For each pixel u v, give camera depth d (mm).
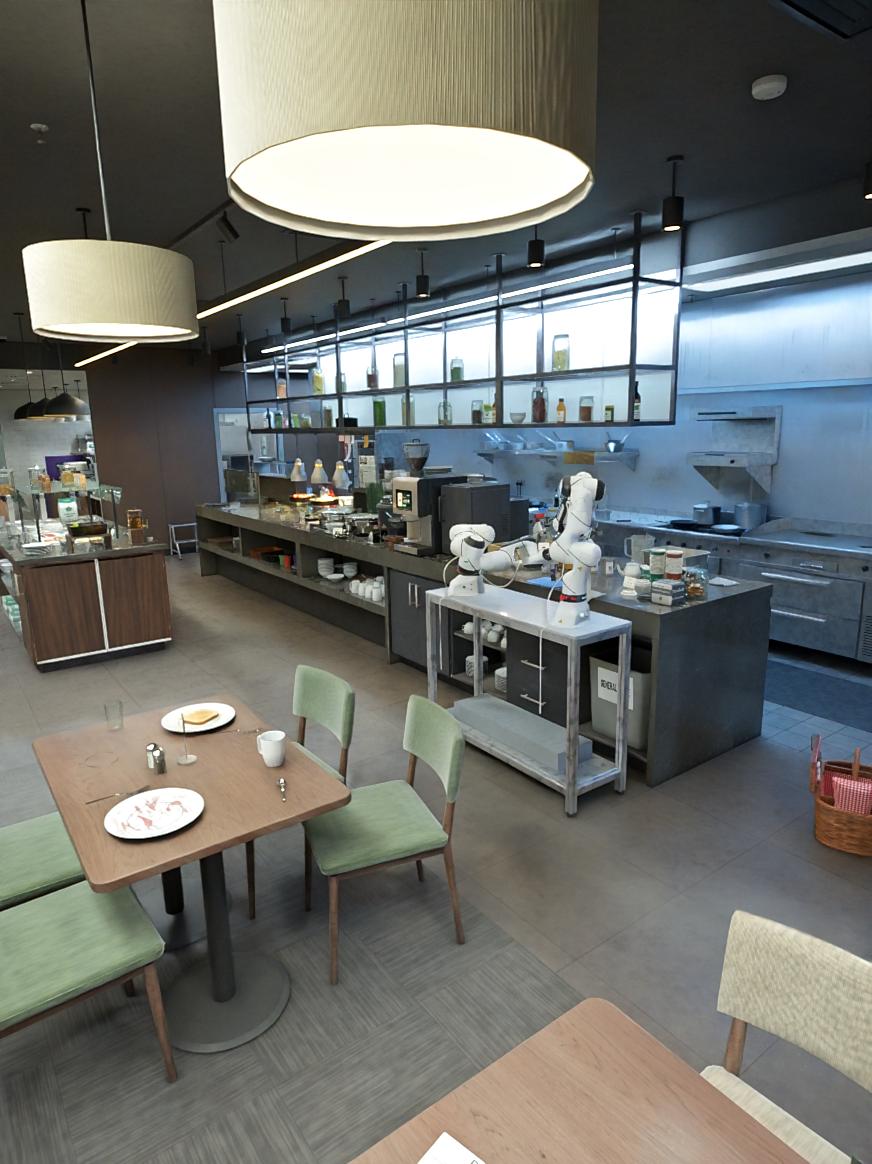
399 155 801
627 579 4069
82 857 1909
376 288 6191
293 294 6386
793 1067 2083
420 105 666
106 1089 2061
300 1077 2085
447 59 662
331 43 664
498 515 5084
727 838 3224
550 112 717
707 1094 1202
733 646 3923
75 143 2938
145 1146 1894
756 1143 1119
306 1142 1896
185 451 10710
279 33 684
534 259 3979
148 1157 1865
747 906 2773
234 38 727
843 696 4797
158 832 1987
